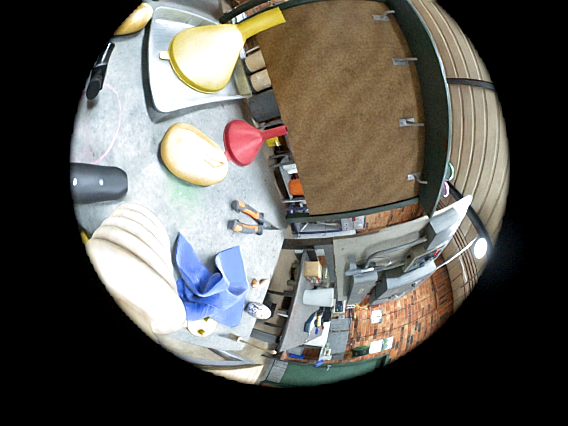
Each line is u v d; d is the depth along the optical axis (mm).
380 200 415
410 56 195
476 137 520
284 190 2732
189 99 189
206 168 168
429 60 138
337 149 380
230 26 146
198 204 194
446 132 182
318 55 278
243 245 275
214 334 83
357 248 480
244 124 309
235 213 279
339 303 1334
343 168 400
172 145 126
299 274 420
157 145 134
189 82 177
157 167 132
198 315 71
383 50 220
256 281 256
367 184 402
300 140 393
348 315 1262
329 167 409
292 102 351
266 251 356
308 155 407
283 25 248
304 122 368
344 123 344
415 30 109
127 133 83
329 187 438
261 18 140
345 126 347
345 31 225
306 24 237
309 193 464
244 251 272
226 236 236
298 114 362
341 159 389
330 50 264
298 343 220
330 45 257
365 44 229
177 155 131
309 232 2586
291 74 317
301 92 334
